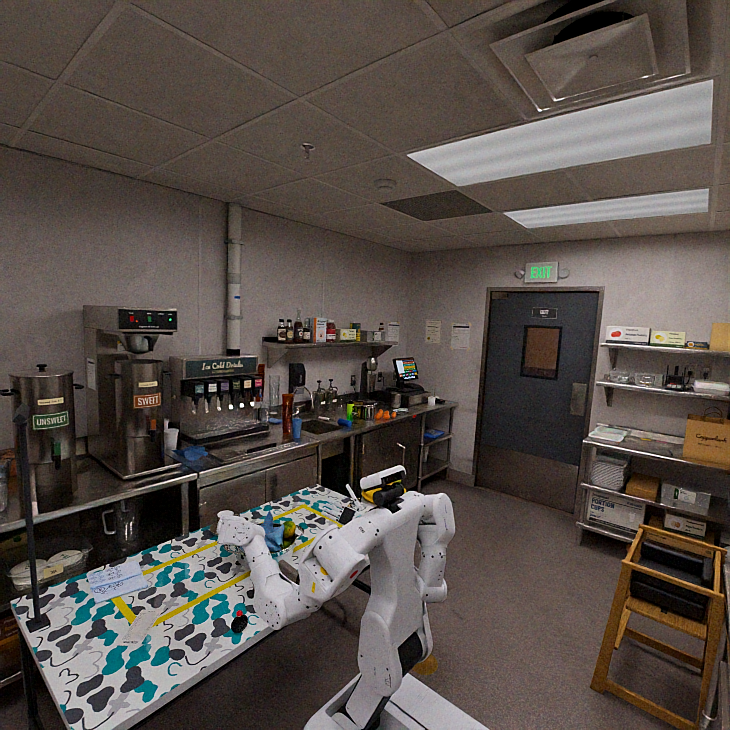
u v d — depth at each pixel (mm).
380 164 2096
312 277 3676
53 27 1119
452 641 2267
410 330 4890
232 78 1366
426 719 1417
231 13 1057
